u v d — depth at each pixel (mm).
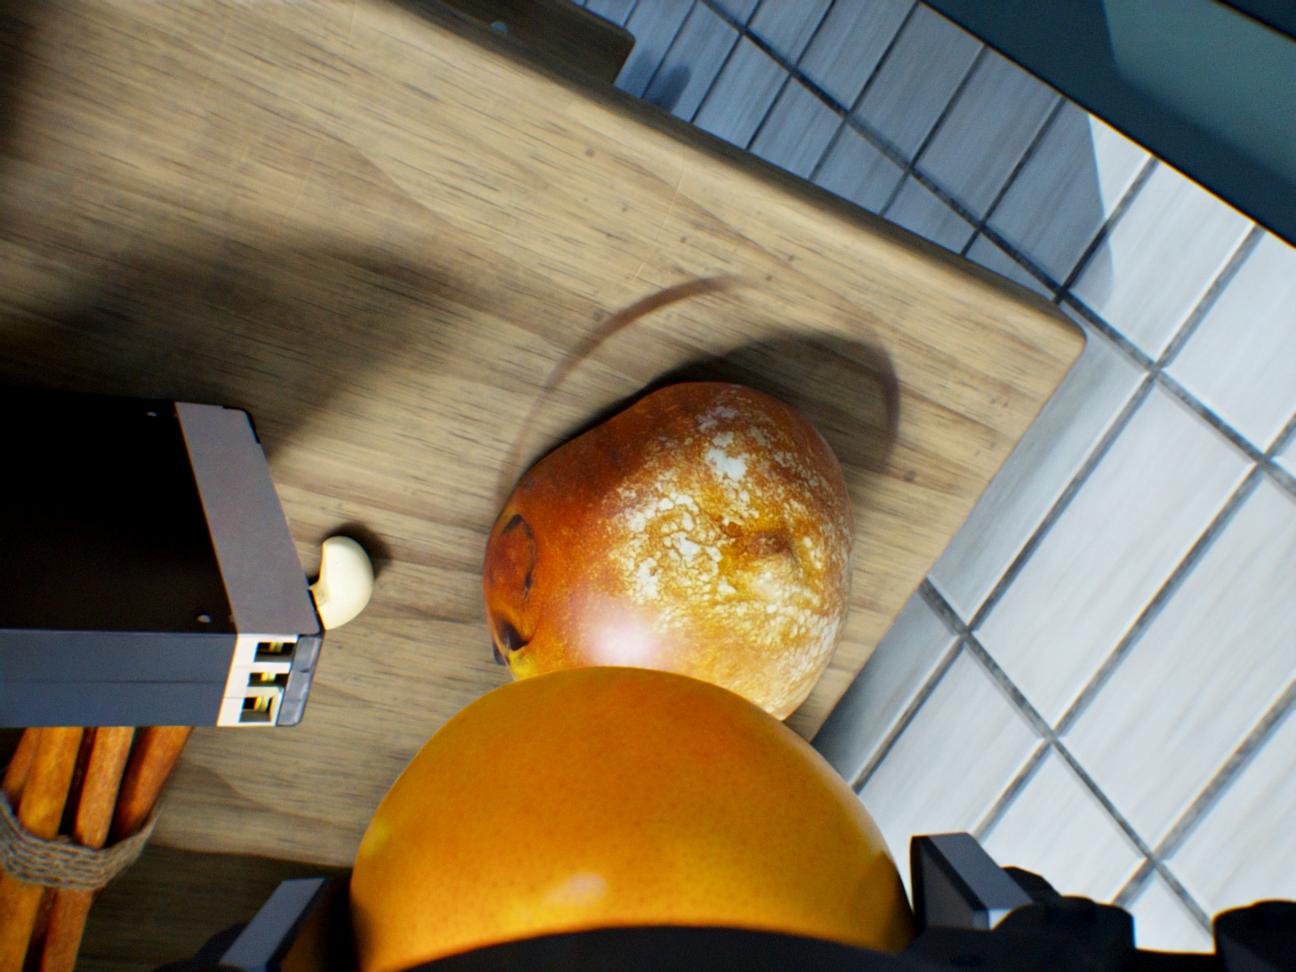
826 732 549
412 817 183
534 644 407
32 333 351
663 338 415
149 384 368
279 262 363
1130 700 454
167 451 353
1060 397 503
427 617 437
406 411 398
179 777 435
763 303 421
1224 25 515
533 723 185
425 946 176
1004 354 464
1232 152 500
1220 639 436
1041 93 544
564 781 177
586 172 380
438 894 176
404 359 390
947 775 501
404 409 397
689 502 393
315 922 178
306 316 373
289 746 443
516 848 174
